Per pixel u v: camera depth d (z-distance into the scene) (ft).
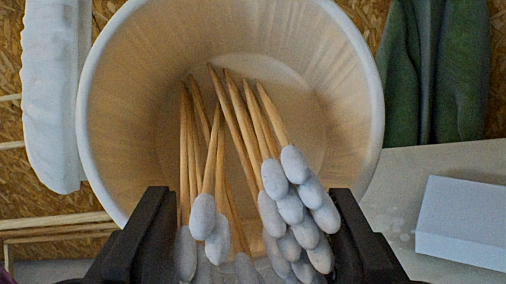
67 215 1.711
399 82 3.030
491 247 1.122
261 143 0.376
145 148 0.645
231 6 0.530
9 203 5.099
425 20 2.877
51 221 1.719
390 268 0.253
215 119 0.578
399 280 0.284
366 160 0.428
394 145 3.291
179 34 0.569
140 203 0.332
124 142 0.545
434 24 2.792
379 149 0.428
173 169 0.720
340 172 0.529
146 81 0.597
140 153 0.611
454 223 1.202
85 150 0.427
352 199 0.345
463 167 1.506
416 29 2.956
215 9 0.535
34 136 0.479
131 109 0.574
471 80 2.896
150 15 0.473
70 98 0.454
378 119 0.429
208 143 0.546
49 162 0.486
